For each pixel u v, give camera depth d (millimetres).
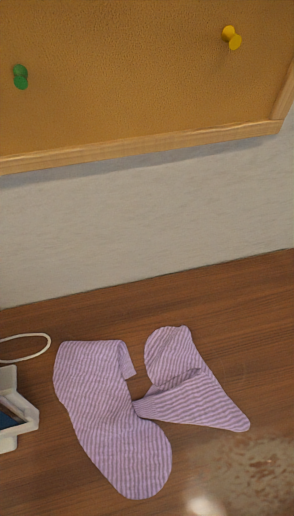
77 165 265
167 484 368
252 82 221
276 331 471
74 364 429
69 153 231
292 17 188
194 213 380
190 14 172
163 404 397
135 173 292
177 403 397
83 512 353
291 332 471
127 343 457
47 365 438
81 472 372
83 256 406
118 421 381
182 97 218
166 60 192
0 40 161
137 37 176
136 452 381
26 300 483
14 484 365
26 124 207
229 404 394
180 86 210
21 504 355
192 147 280
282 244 540
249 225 445
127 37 175
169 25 175
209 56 196
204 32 183
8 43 163
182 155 286
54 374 428
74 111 207
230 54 199
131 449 382
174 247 448
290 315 486
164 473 370
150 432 392
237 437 395
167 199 340
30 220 314
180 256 480
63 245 371
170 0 164
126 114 219
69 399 410
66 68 182
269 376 436
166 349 433
